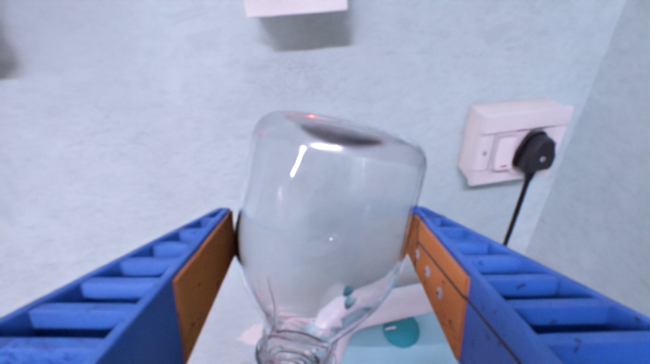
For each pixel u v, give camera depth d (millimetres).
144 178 377
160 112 340
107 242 416
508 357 63
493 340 69
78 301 76
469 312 81
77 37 292
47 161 347
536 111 370
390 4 322
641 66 354
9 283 424
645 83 352
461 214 498
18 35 283
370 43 339
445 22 340
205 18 301
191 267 89
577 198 457
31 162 344
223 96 342
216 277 110
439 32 345
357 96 368
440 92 382
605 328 68
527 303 68
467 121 404
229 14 303
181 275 83
